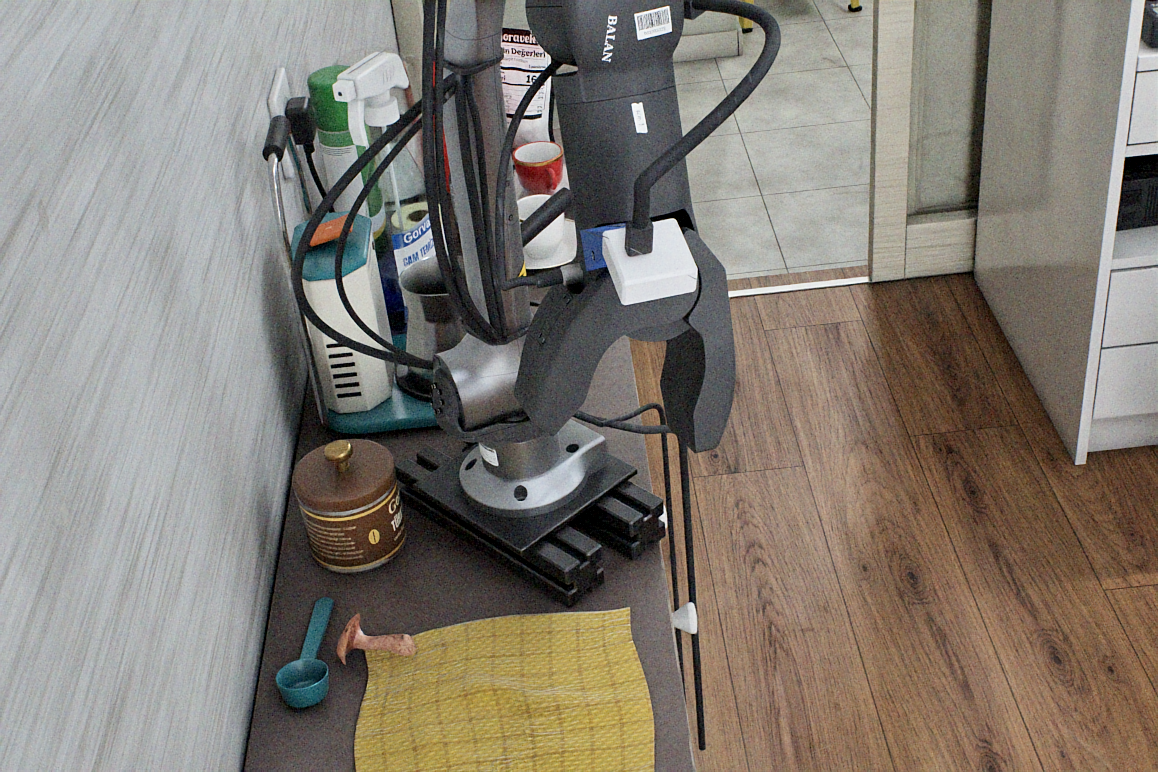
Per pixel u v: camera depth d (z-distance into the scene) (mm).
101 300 877
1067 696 2082
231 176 1254
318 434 1395
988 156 2805
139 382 934
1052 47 2382
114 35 960
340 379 1369
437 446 1363
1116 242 2315
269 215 1396
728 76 3931
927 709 2086
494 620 1165
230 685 1074
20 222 761
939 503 2444
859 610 2258
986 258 2893
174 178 1070
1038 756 2001
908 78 2763
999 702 2084
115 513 861
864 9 4226
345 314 1330
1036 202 2548
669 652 1122
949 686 2117
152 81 1039
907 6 2685
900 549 2362
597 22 755
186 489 1014
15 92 773
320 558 1229
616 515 1197
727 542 2413
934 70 2845
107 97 931
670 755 1040
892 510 2441
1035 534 2362
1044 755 2001
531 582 1195
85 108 885
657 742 1050
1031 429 2582
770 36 697
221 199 1209
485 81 1019
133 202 963
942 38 2810
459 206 1079
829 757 2032
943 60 2835
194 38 1176
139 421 925
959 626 2212
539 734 1063
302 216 1568
